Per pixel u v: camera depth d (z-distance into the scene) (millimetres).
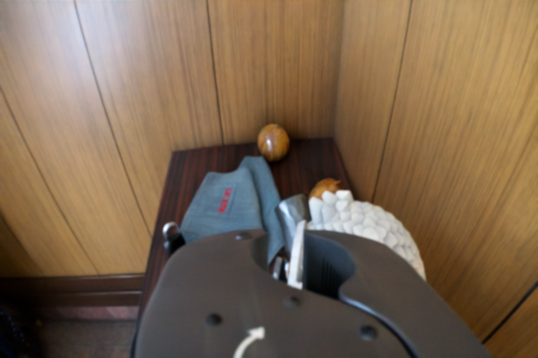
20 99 613
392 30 408
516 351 208
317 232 123
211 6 582
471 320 278
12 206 825
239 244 92
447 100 300
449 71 288
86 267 1072
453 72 281
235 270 72
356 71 591
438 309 55
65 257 1021
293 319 54
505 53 202
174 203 669
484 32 223
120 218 932
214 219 617
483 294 259
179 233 547
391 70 432
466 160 278
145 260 1080
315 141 820
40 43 543
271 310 57
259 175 700
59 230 928
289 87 730
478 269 267
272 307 58
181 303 57
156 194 890
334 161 764
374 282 67
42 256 1002
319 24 636
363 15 512
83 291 1151
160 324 50
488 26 216
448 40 280
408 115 396
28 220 876
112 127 725
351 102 645
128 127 734
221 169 745
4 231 890
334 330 51
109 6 537
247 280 68
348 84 653
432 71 321
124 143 762
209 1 575
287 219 361
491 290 247
